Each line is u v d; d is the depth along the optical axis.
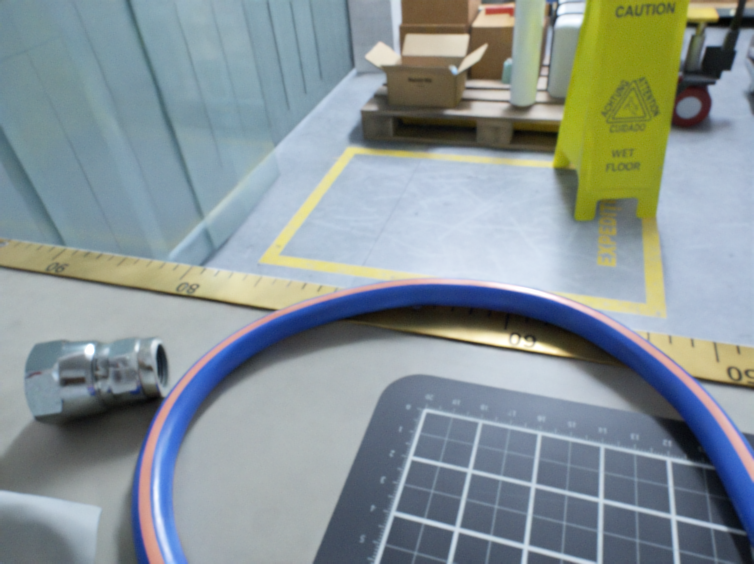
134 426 0.263
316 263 1.870
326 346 0.295
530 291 0.290
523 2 2.109
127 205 1.729
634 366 0.255
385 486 0.226
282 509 0.225
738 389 0.254
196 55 1.944
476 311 0.304
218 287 0.337
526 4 2.107
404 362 0.282
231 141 2.213
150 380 0.256
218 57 2.063
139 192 1.771
